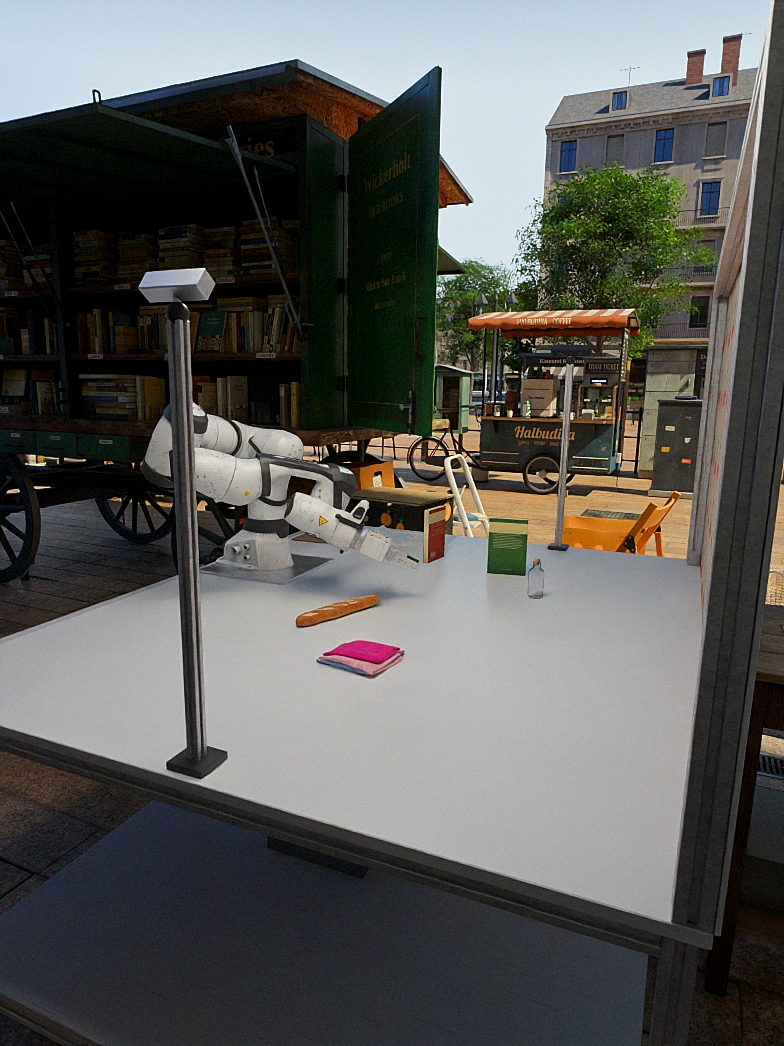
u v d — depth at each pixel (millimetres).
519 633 1484
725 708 627
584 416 7947
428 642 1424
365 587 1803
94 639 1410
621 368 7934
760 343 572
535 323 7818
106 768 989
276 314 3169
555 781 928
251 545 1914
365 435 3372
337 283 3267
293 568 1943
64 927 1355
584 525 4314
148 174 2978
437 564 2046
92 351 3719
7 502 4434
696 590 1822
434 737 1040
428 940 1340
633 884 736
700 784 647
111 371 4001
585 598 1738
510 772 948
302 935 1347
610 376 10104
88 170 2846
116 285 3515
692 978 694
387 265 2887
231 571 1901
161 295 832
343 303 3333
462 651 1379
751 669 612
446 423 4396
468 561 2086
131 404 3700
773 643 1474
